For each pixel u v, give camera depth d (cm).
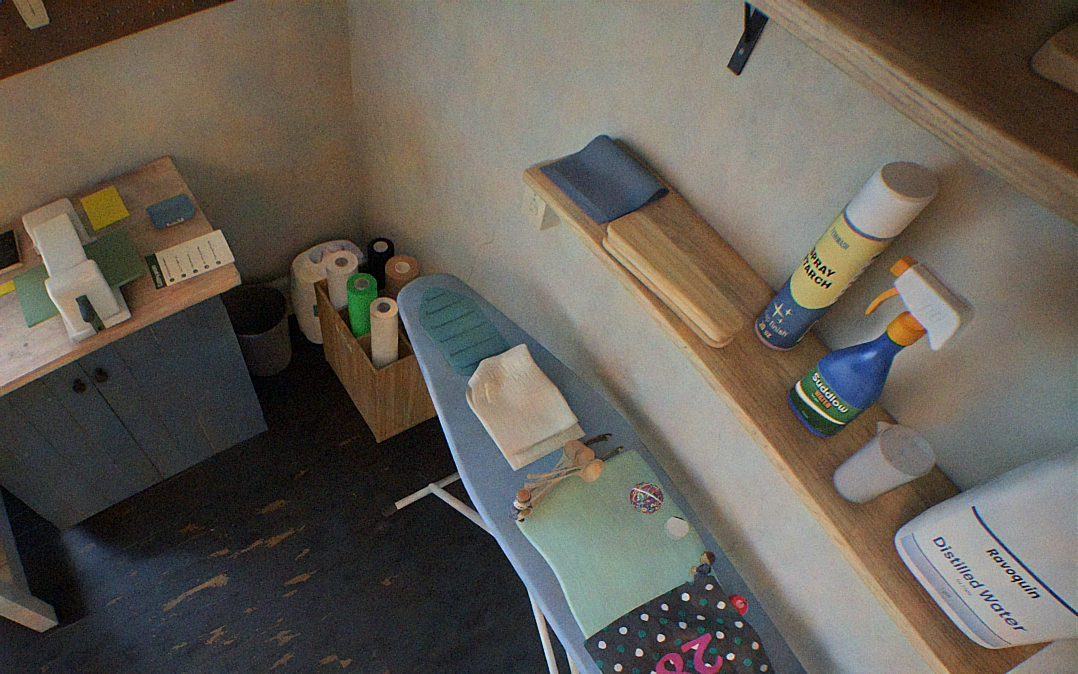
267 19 143.7
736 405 75.6
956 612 63.1
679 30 75.6
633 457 119.5
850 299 72.7
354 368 201.0
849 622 97.1
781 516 102.1
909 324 57.4
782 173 72.8
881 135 61.4
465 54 118.1
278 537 209.8
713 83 75.1
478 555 205.9
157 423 182.3
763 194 76.6
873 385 63.9
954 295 53.6
